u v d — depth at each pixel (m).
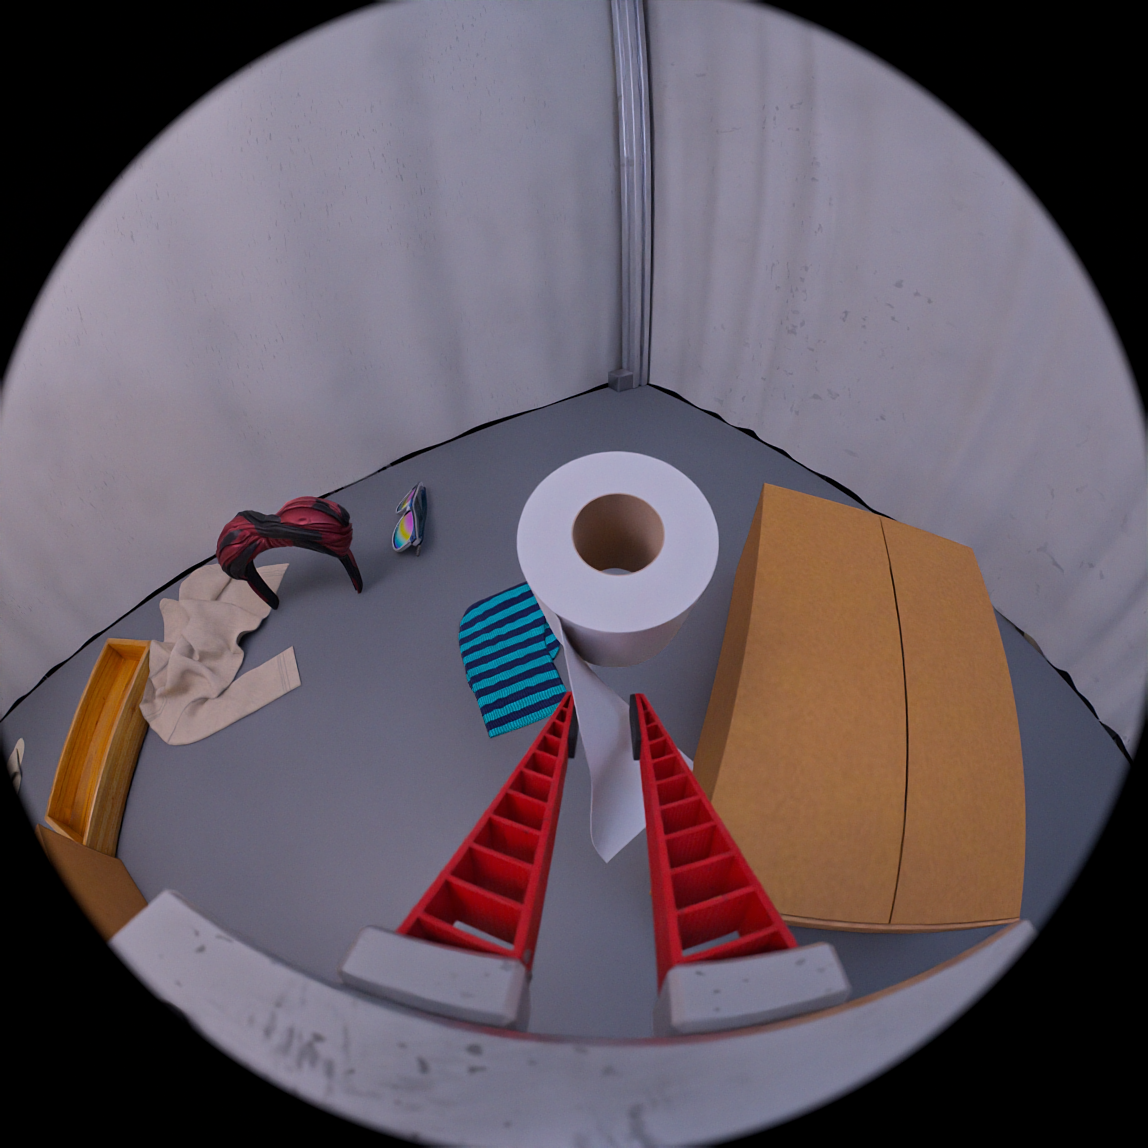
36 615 0.314
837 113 0.235
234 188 0.261
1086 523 0.229
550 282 0.623
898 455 0.463
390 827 0.291
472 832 0.072
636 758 0.116
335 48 0.180
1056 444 0.246
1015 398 0.277
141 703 0.324
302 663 0.406
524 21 0.247
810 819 0.174
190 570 0.821
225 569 0.375
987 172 0.142
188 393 0.389
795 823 0.174
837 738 0.203
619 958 0.216
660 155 0.484
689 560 0.133
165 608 0.456
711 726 0.291
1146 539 0.146
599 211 0.580
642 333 0.756
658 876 0.063
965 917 0.104
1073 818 0.168
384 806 0.304
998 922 0.091
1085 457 0.211
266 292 0.386
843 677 0.230
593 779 0.118
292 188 0.311
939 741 0.186
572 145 0.460
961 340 0.307
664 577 0.132
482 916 0.056
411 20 0.191
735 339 0.615
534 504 0.146
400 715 0.366
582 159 0.489
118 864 0.192
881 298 0.371
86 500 0.344
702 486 0.583
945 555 0.295
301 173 0.304
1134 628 0.175
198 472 0.461
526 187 0.481
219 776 0.305
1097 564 0.227
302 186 0.318
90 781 0.249
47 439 0.251
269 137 0.237
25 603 0.290
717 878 0.063
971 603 0.255
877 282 0.361
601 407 0.770
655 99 0.404
